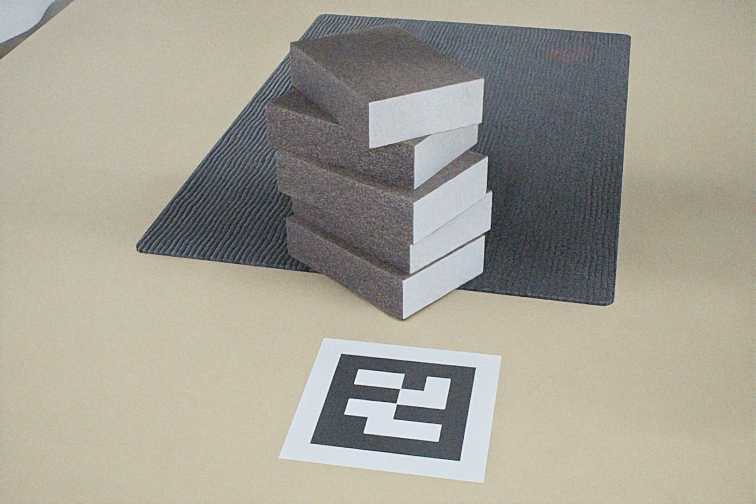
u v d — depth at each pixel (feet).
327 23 3.366
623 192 2.415
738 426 1.737
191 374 1.877
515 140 2.633
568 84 2.926
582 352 1.914
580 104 2.812
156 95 2.923
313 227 2.117
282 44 3.236
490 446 1.708
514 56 3.106
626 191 2.419
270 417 1.777
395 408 1.791
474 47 3.171
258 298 2.076
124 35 3.330
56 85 2.999
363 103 1.807
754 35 3.255
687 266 2.149
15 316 2.036
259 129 2.710
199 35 3.316
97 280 2.139
